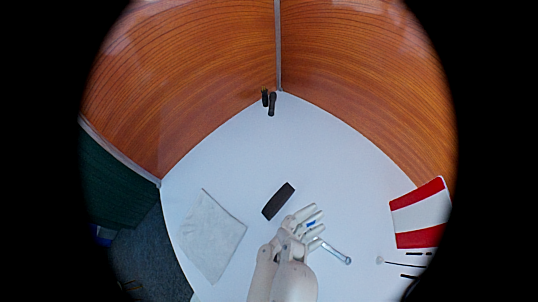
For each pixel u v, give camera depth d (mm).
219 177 303
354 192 235
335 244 171
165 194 266
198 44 192
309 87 447
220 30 206
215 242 193
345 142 341
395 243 103
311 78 407
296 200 251
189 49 183
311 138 363
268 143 364
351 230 180
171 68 176
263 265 60
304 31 271
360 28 130
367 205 203
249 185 284
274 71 496
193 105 300
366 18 93
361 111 310
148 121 189
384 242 124
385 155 282
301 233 105
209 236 201
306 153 329
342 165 290
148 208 773
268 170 307
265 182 286
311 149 336
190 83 250
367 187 233
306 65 380
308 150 335
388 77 154
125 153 144
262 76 462
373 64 174
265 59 409
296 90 517
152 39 86
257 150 350
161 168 288
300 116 437
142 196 671
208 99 334
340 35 195
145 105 162
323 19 190
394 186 204
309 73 397
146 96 154
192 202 256
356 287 84
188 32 148
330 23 187
